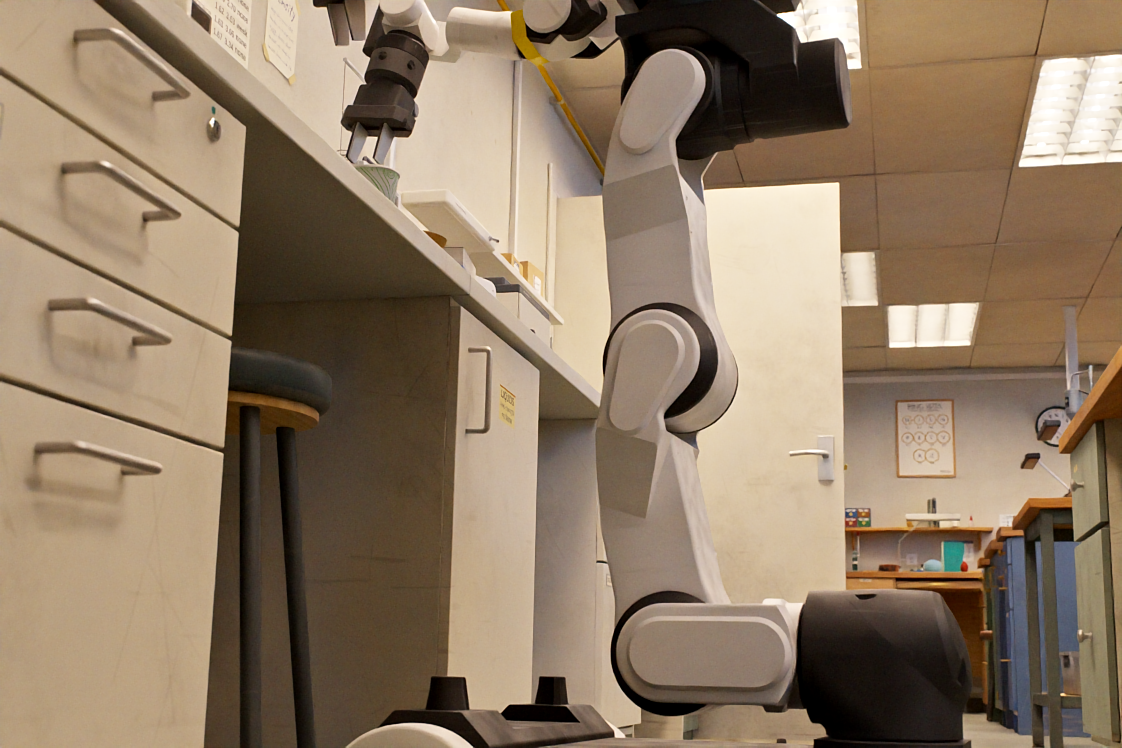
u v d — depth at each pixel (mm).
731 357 1788
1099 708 3392
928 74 5406
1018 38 5089
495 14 2207
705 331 1705
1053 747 4706
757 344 5198
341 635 2142
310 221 1852
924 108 5730
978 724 7676
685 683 1595
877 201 6874
